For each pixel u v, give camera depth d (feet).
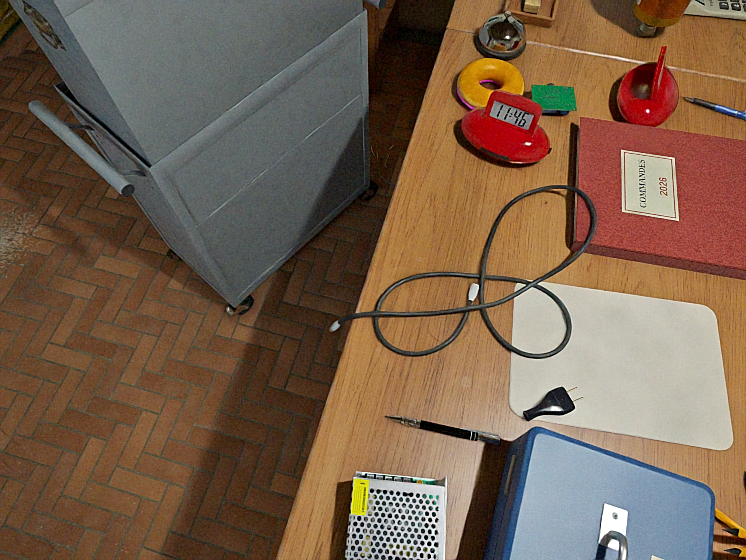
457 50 2.910
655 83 2.442
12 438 4.908
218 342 5.328
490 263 2.297
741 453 1.928
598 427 1.969
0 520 4.591
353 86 4.429
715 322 2.158
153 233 5.927
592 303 2.201
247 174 4.060
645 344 2.117
